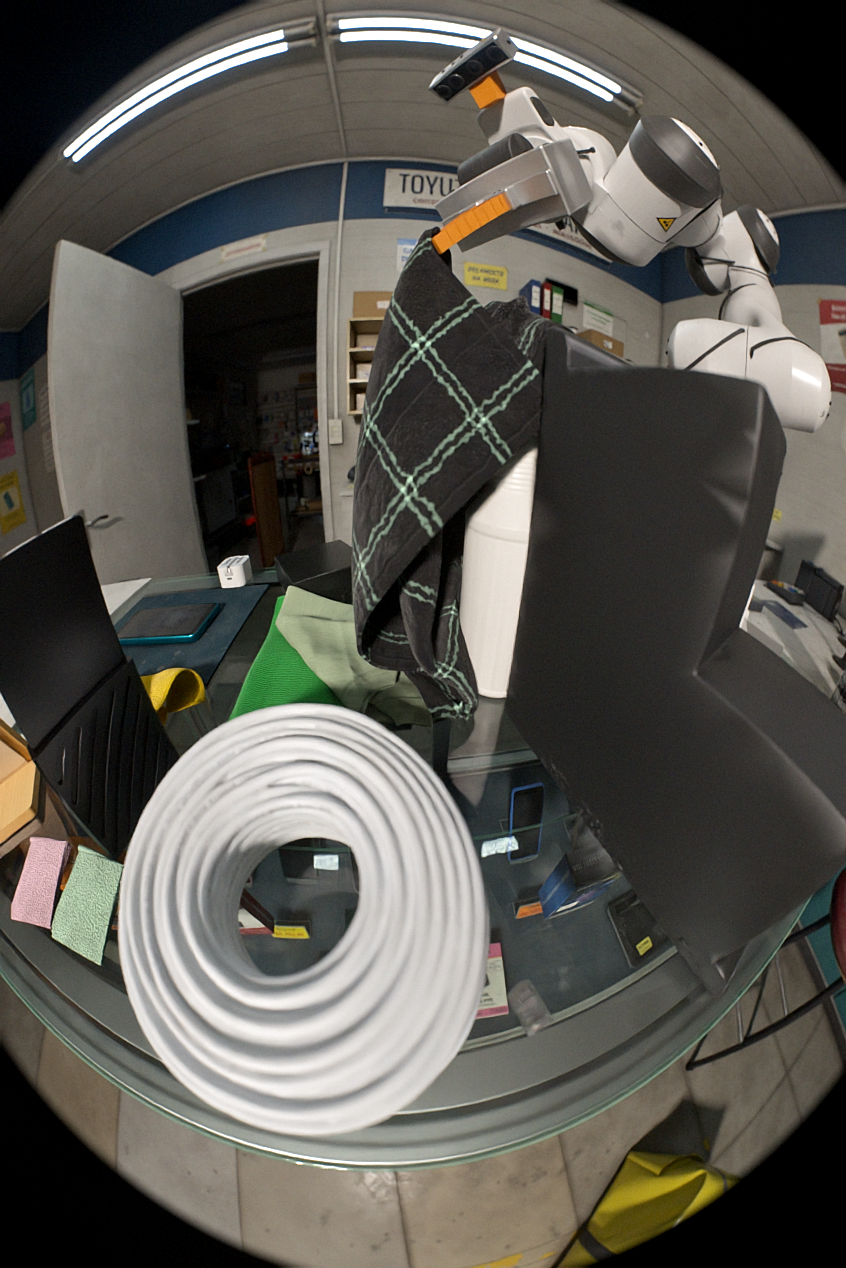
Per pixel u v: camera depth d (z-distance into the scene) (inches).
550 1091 2.27
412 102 16.80
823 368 3.99
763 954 2.66
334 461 63.71
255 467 81.15
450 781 27.32
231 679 64.66
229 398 178.83
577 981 13.46
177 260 32.04
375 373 6.71
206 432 149.83
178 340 41.98
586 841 21.19
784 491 32.18
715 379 2.44
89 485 27.44
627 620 4.87
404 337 6.05
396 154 30.21
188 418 59.30
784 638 14.49
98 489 29.70
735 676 3.62
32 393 27.25
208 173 19.78
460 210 6.21
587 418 4.75
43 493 42.83
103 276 15.30
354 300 42.45
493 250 45.40
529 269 47.80
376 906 3.44
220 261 36.23
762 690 3.29
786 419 7.00
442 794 5.06
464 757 29.13
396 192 36.40
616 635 5.16
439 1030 2.21
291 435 246.33
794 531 31.30
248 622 85.04
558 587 6.45
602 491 4.86
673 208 4.15
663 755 4.35
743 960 2.86
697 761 3.69
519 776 27.80
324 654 9.80
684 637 3.84
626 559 4.68
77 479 24.54
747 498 2.53
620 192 4.95
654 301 49.96
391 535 6.91
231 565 15.48
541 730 7.81
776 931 2.88
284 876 18.85
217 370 154.47
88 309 15.68
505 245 44.81
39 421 32.81
